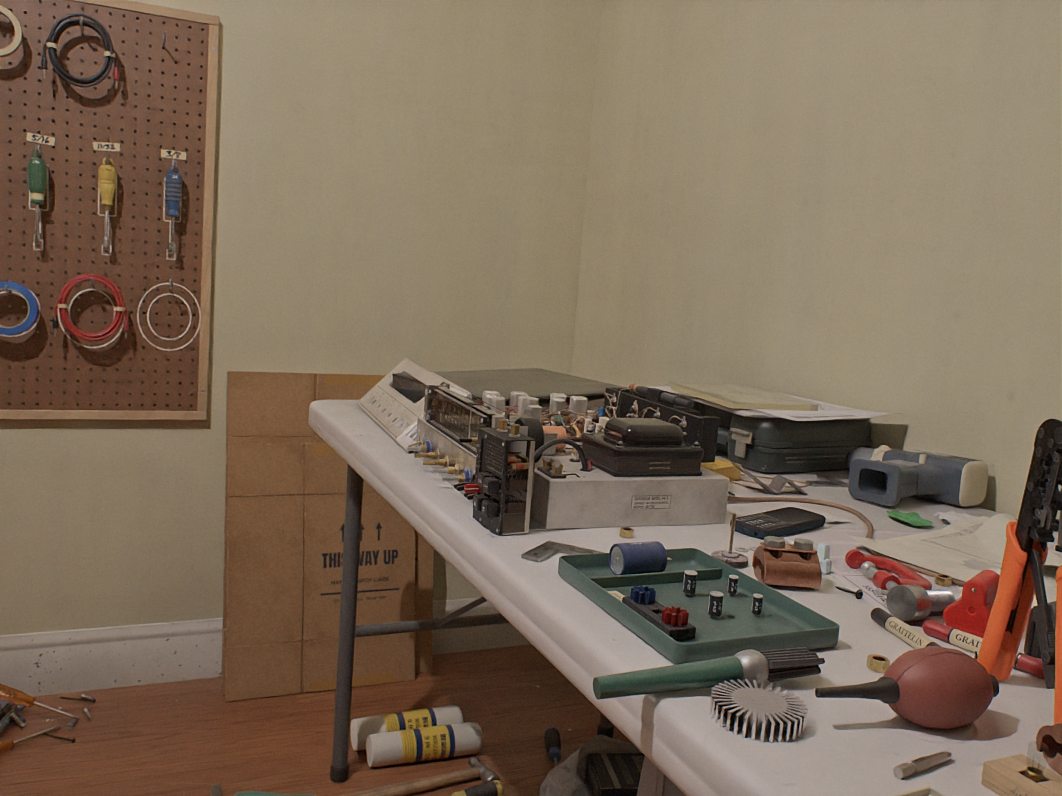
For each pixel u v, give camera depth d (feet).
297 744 6.301
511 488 3.102
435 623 5.985
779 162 5.590
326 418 5.158
